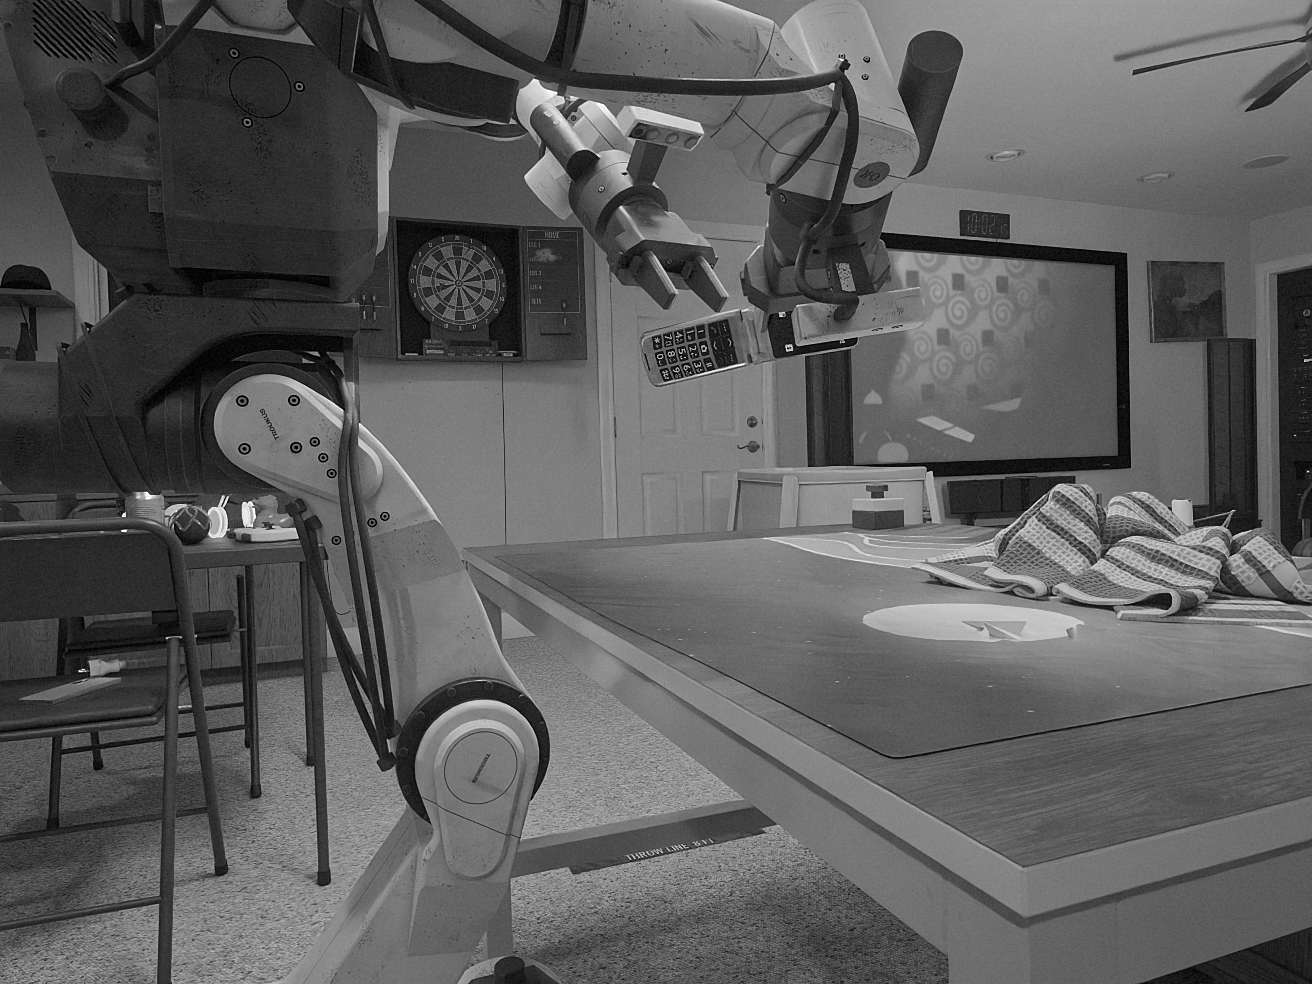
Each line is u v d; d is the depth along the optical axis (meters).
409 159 4.125
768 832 2.003
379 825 2.107
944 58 0.540
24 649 3.207
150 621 2.407
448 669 0.818
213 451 0.743
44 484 0.724
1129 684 0.501
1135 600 0.702
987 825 0.321
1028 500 5.173
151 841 2.054
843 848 0.410
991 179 5.185
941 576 0.886
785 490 2.951
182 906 1.741
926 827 0.335
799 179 0.540
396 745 0.802
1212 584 0.737
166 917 1.452
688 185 4.667
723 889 1.745
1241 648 0.580
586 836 1.494
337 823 2.126
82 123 0.672
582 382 4.456
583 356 4.301
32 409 0.699
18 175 3.549
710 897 1.715
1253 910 0.343
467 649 0.823
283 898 1.762
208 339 0.734
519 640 4.257
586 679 3.457
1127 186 5.406
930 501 3.005
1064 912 0.308
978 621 0.644
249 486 0.770
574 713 2.995
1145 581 0.772
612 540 1.510
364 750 2.669
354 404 0.768
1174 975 1.418
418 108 0.462
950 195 5.323
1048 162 4.906
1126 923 0.319
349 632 4.035
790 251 0.664
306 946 1.582
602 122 0.948
